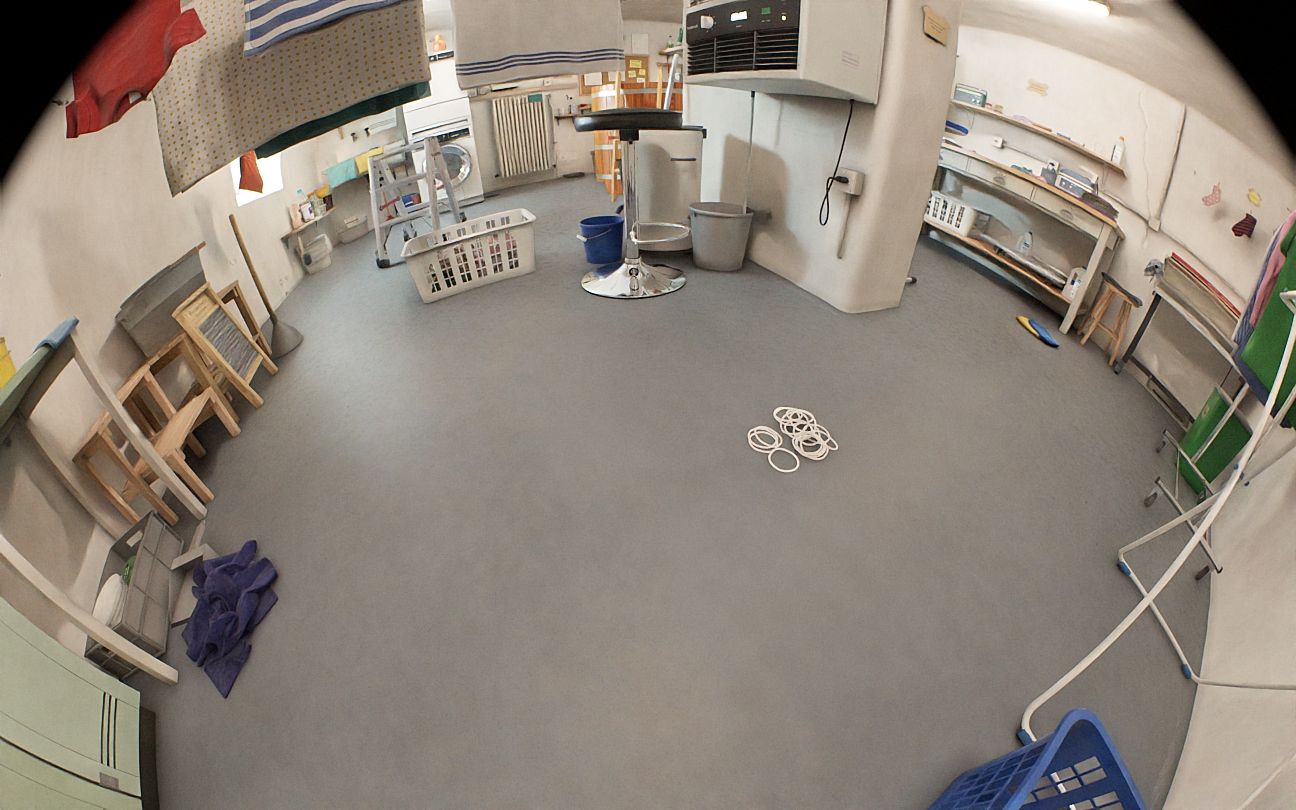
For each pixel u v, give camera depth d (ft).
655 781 1.680
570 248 5.906
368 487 2.773
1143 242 3.199
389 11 1.198
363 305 5.256
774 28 1.816
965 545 2.412
